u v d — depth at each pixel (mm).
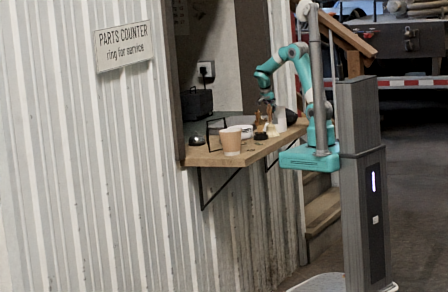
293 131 5139
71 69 3896
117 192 4205
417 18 9966
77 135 3929
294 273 5950
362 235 4609
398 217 6939
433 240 6349
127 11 4268
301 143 7187
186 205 4748
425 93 12191
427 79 9635
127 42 4226
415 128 10053
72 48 3901
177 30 5986
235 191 5245
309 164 4615
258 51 5562
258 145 4855
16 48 3571
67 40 3863
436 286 5515
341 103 4541
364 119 4592
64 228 3858
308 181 6743
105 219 4116
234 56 5871
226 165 4622
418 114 10816
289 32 5844
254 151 4721
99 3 4072
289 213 5912
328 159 4545
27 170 3646
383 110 11244
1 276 3537
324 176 7022
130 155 4280
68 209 3883
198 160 4676
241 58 5612
